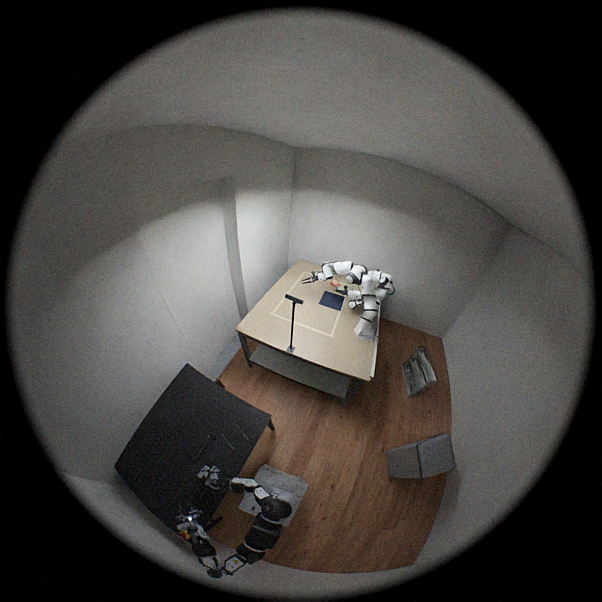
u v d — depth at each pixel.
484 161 0.309
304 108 0.530
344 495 0.958
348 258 2.556
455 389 1.693
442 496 0.608
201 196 1.114
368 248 2.328
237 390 1.823
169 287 1.152
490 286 1.471
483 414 0.922
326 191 2.043
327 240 2.508
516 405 0.491
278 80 0.252
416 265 2.147
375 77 0.161
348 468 1.205
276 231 2.241
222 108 0.434
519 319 0.816
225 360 2.101
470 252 1.596
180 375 1.143
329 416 1.680
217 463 0.709
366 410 1.728
